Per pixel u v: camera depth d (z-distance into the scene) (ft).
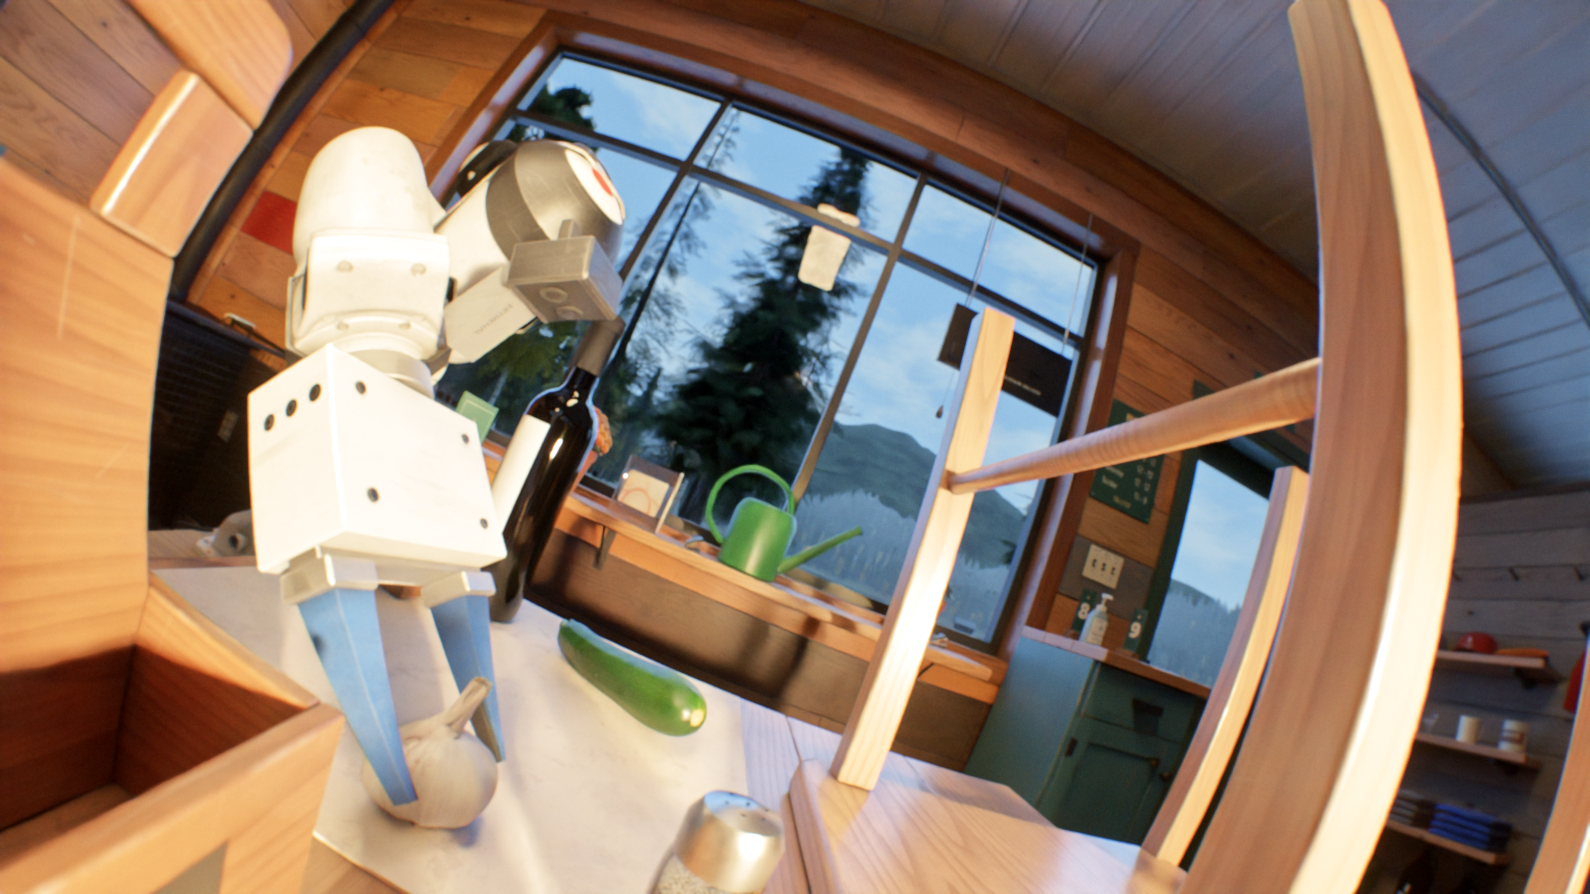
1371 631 0.259
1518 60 2.248
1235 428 0.525
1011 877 0.947
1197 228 6.884
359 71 6.529
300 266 0.766
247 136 0.315
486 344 0.854
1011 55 6.611
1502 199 3.493
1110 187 6.858
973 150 6.767
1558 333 3.967
